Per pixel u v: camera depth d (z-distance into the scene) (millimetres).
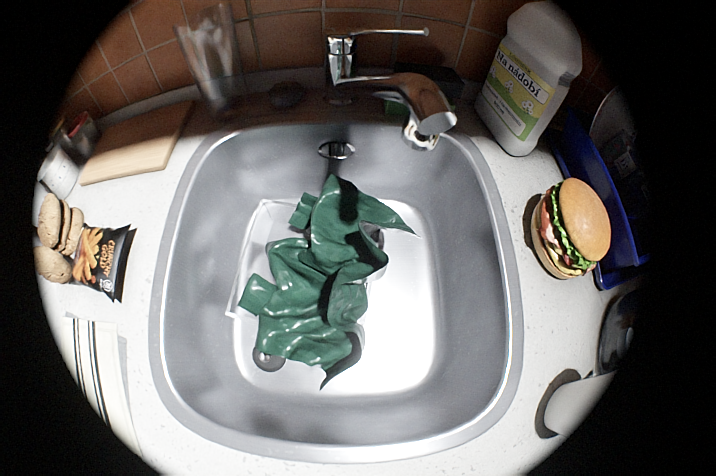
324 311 293
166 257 239
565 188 202
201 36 260
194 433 158
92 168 290
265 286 359
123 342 191
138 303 215
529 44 182
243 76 339
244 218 435
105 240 212
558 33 134
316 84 354
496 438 156
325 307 311
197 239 297
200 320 285
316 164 394
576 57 140
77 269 186
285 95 316
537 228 235
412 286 402
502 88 265
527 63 201
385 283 406
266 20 259
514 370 188
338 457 159
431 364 343
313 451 161
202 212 310
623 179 243
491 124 315
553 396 162
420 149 140
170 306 226
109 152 303
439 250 409
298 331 276
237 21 252
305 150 366
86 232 209
